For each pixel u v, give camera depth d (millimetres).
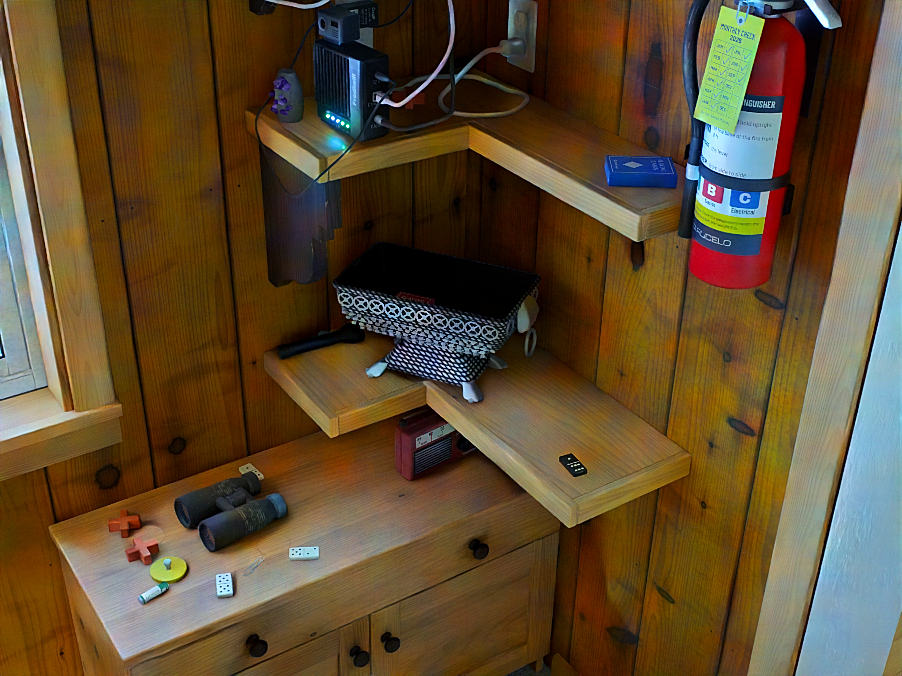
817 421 1544
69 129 1664
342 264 2065
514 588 2185
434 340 1889
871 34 1327
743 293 1619
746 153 1378
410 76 1972
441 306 2009
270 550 1903
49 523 1956
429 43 1964
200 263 1901
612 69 1720
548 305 2030
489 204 2098
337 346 2071
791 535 1646
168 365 1952
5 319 1862
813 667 1769
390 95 1887
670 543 1920
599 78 1750
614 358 1911
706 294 1683
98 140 1713
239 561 1878
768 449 1662
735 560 1794
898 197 1347
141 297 1867
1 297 1842
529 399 1936
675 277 1730
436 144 1755
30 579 1983
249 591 1819
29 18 1567
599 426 1872
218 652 1810
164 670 1762
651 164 1603
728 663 1877
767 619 1738
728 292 1643
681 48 1589
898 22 1274
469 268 1980
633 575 2037
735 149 1382
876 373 1485
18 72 1594
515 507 2065
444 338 1873
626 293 1838
